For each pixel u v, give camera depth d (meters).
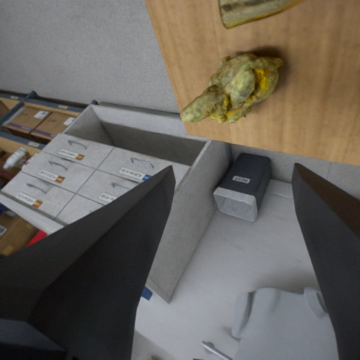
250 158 1.554
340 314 0.075
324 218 0.078
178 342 1.279
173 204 1.184
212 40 0.161
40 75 2.086
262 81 0.145
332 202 0.076
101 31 1.419
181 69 0.189
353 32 0.124
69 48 1.658
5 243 1.737
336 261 0.074
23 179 1.528
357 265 0.063
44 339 0.058
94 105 1.858
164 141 1.754
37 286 0.056
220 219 1.610
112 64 1.574
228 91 0.152
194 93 0.200
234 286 1.361
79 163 1.488
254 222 1.486
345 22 0.123
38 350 0.064
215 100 0.152
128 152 1.429
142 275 0.097
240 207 1.578
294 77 0.154
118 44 1.429
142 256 0.095
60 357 0.062
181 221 1.293
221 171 1.567
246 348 1.090
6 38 1.922
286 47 0.143
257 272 1.372
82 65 1.725
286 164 1.505
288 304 1.146
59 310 0.059
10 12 1.676
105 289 0.075
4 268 0.063
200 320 1.309
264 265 1.383
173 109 1.614
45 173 1.506
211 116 0.162
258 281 1.345
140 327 1.364
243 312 1.159
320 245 0.084
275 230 1.479
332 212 0.073
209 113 0.156
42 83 2.168
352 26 0.123
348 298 0.069
